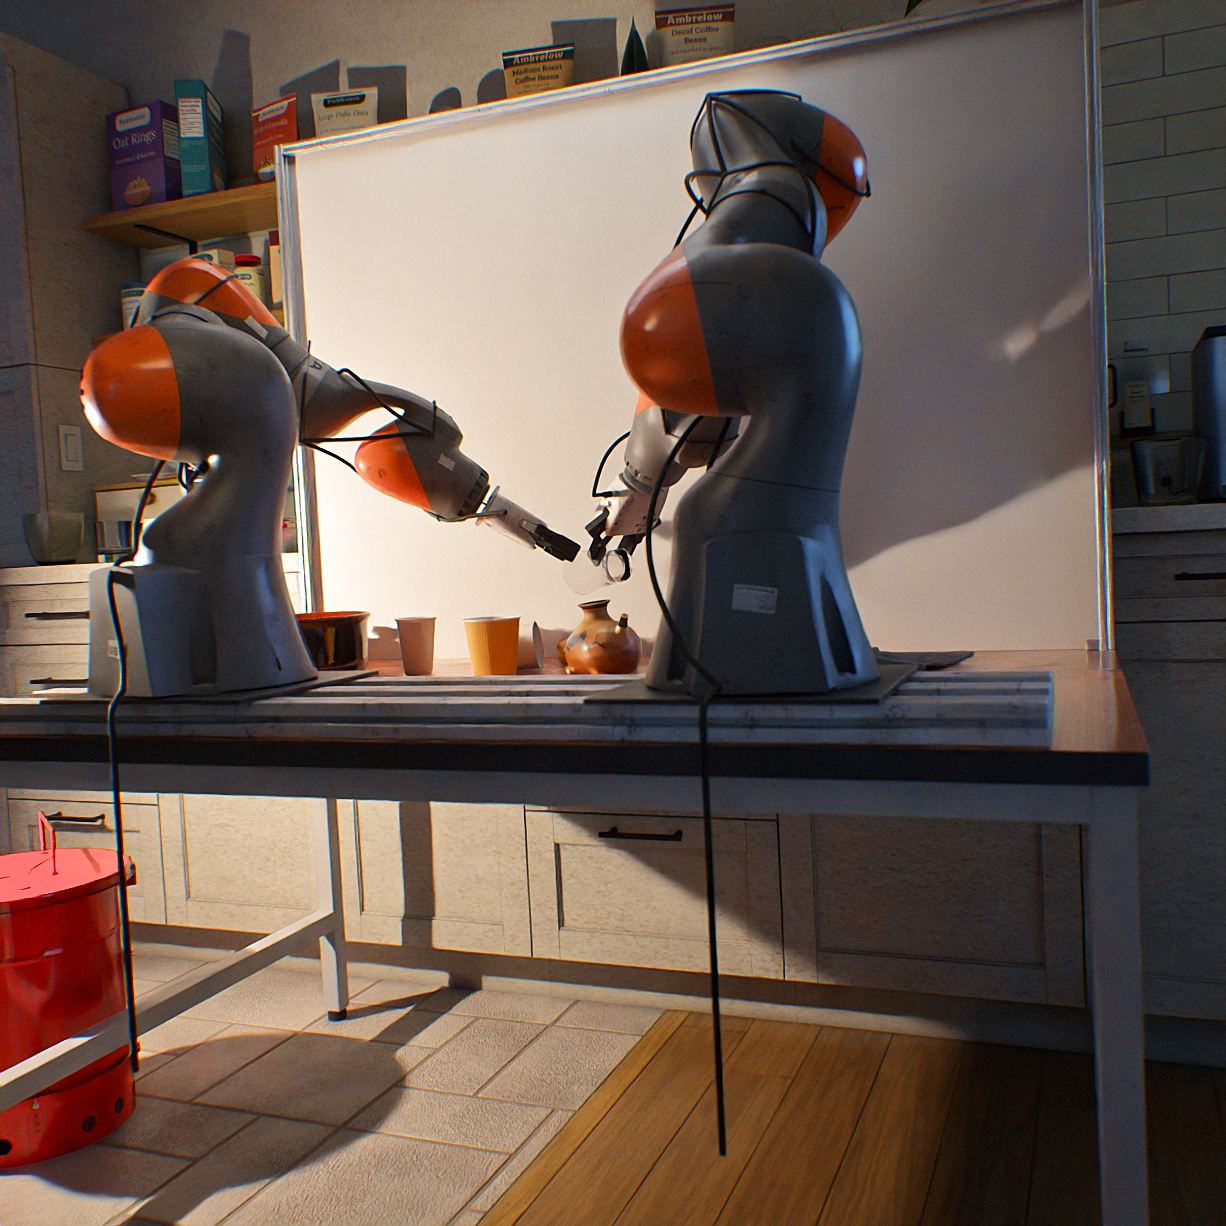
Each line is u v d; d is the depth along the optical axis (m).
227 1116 1.966
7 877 1.935
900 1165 1.710
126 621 1.374
